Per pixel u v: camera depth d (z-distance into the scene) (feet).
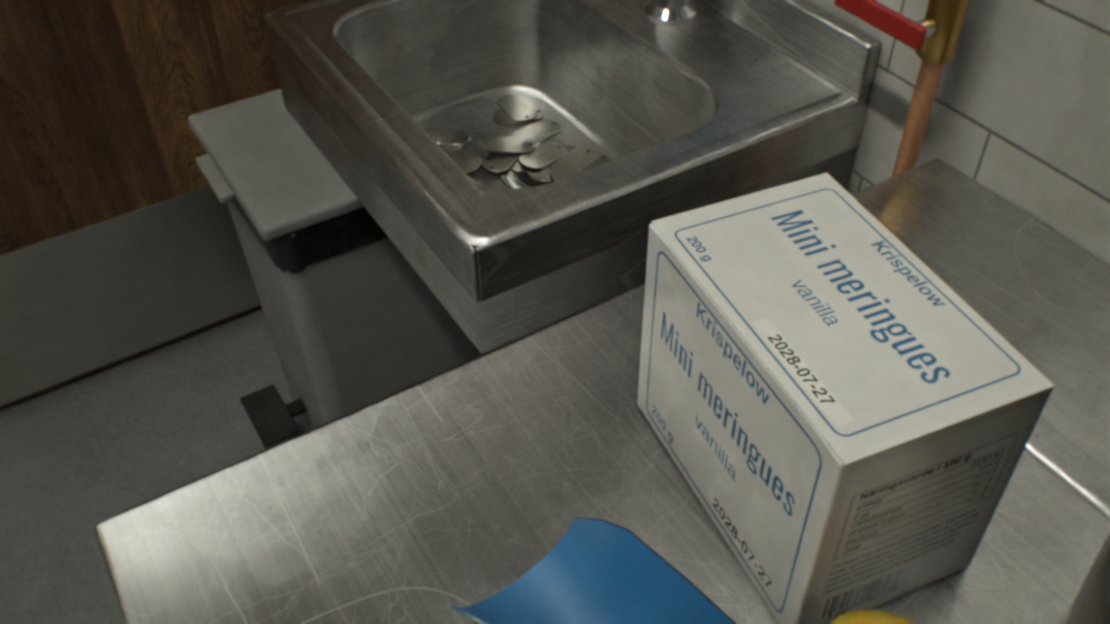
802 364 1.269
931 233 2.095
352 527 1.569
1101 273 2.001
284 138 4.225
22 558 4.967
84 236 5.319
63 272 5.370
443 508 1.595
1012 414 1.243
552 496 1.611
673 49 2.846
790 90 2.683
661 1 2.934
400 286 4.357
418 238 2.520
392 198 2.563
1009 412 1.237
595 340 1.868
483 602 1.454
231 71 5.251
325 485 1.628
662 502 1.601
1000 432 1.260
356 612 1.462
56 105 4.856
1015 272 2.004
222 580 1.501
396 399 1.763
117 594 1.489
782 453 1.287
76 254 5.352
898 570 1.403
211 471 5.355
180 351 6.009
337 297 4.197
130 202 5.358
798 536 1.307
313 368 4.428
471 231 2.242
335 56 2.825
